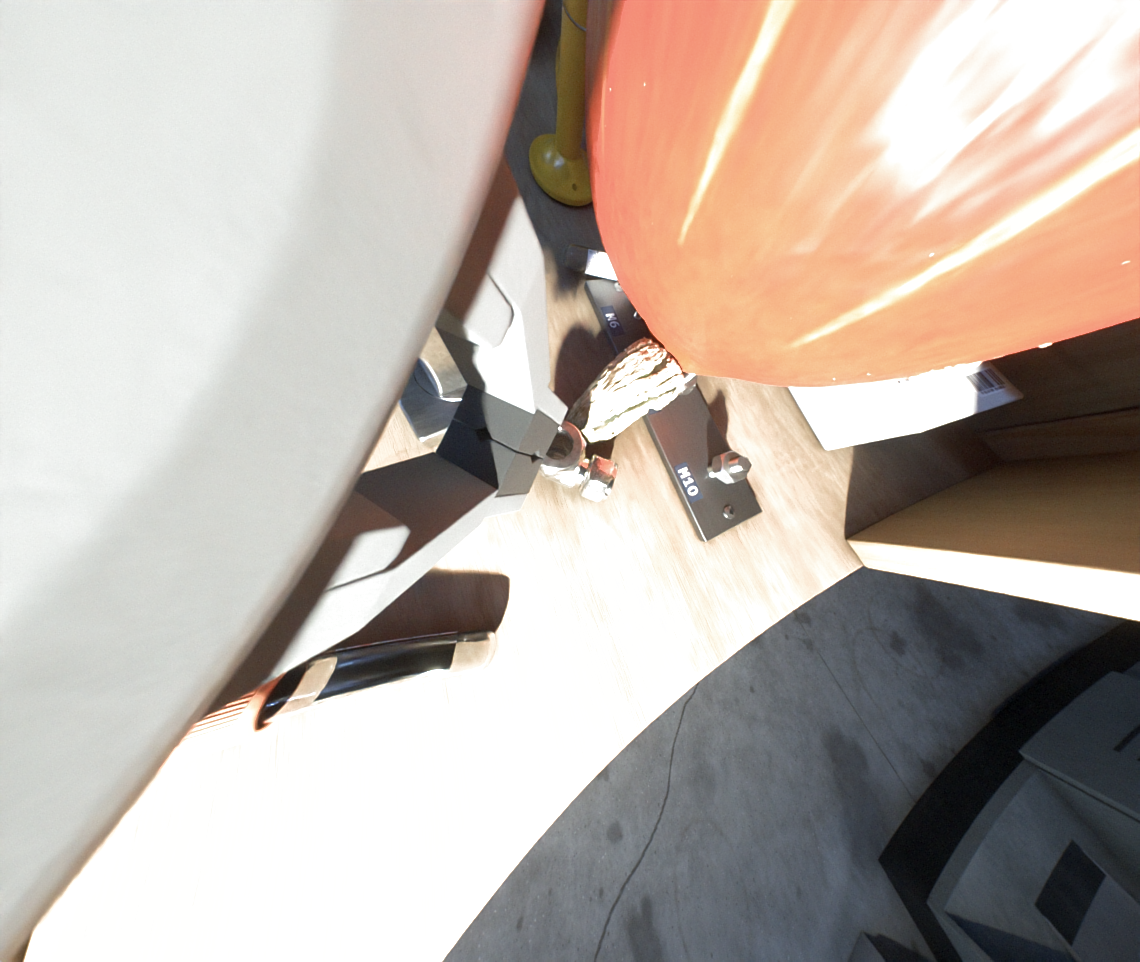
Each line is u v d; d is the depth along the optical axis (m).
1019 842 0.939
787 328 0.063
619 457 0.149
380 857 0.093
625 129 0.059
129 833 0.088
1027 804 0.976
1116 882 0.958
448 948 0.094
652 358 0.113
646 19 0.051
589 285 0.171
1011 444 0.220
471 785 0.100
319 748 0.095
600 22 0.062
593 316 0.173
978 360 0.071
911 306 0.053
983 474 0.207
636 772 0.832
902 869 0.928
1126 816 0.943
